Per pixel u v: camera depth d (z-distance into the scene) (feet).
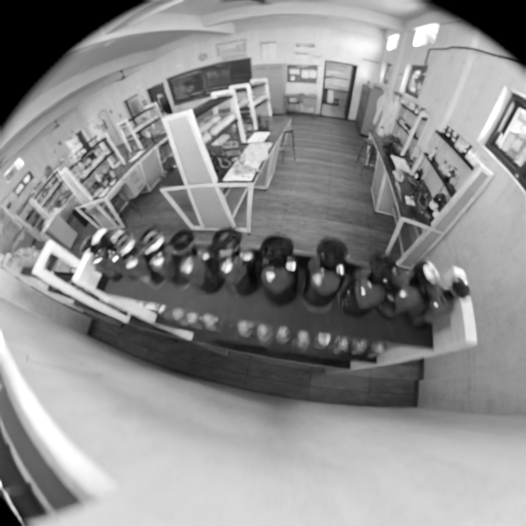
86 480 0.320
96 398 1.000
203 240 7.571
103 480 0.345
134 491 0.370
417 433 1.886
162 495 0.428
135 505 0.304
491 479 0.430
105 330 6.136
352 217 8.073
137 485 0.413
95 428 0.625
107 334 6.080
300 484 0.786
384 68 6.687
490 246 3.021
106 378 1.653
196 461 0.809
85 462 0.357
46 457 0.287
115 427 0.769
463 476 0.606
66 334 3.146
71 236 7.599
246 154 5.708
